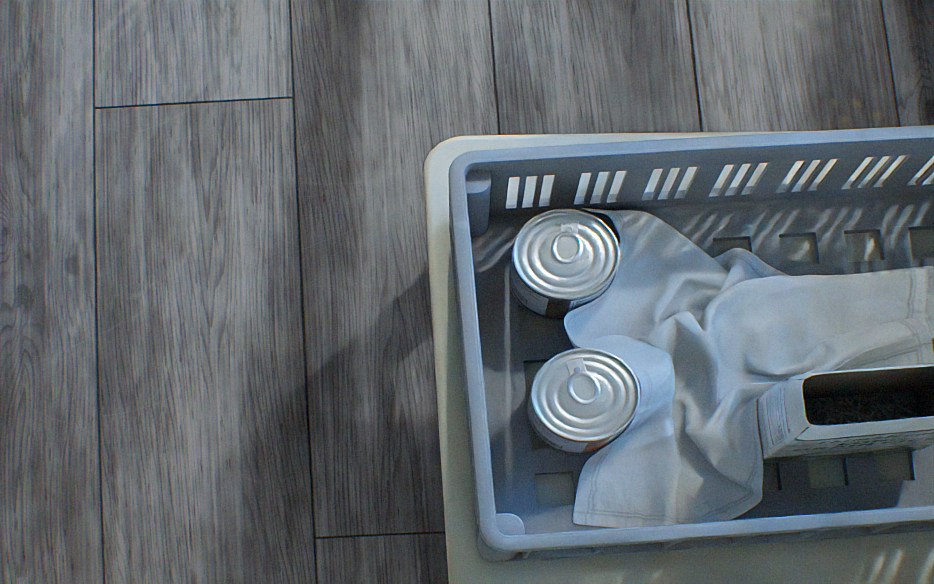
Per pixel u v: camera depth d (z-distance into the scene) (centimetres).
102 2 182.4
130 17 182.0
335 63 180.9
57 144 178.9
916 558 124.6
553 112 179.8
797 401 109.4
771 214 129.1
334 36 181.6
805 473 124.8
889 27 182.1
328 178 178.1
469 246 113.2
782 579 124.3
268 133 179.2
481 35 181.6
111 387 173.3
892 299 126.9
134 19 182.0
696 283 126.4
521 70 180.8
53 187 177.9
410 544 169.9
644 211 129.1
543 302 122.0
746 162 118.4
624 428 119.6
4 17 182.1
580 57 181.1
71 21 182.0
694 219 129.0
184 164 178.4
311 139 179.1
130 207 177.4
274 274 175.9
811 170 131.1
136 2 182.4
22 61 180.9
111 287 175.5
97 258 176.2
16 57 181.0
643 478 124.5
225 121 179.5
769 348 124.9
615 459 124.6
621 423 117.8
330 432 172.3
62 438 172.1
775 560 124.6
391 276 175.9
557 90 180.3
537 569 124.4
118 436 172.2
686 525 109.2
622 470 124.7
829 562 124.6
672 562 124.6
